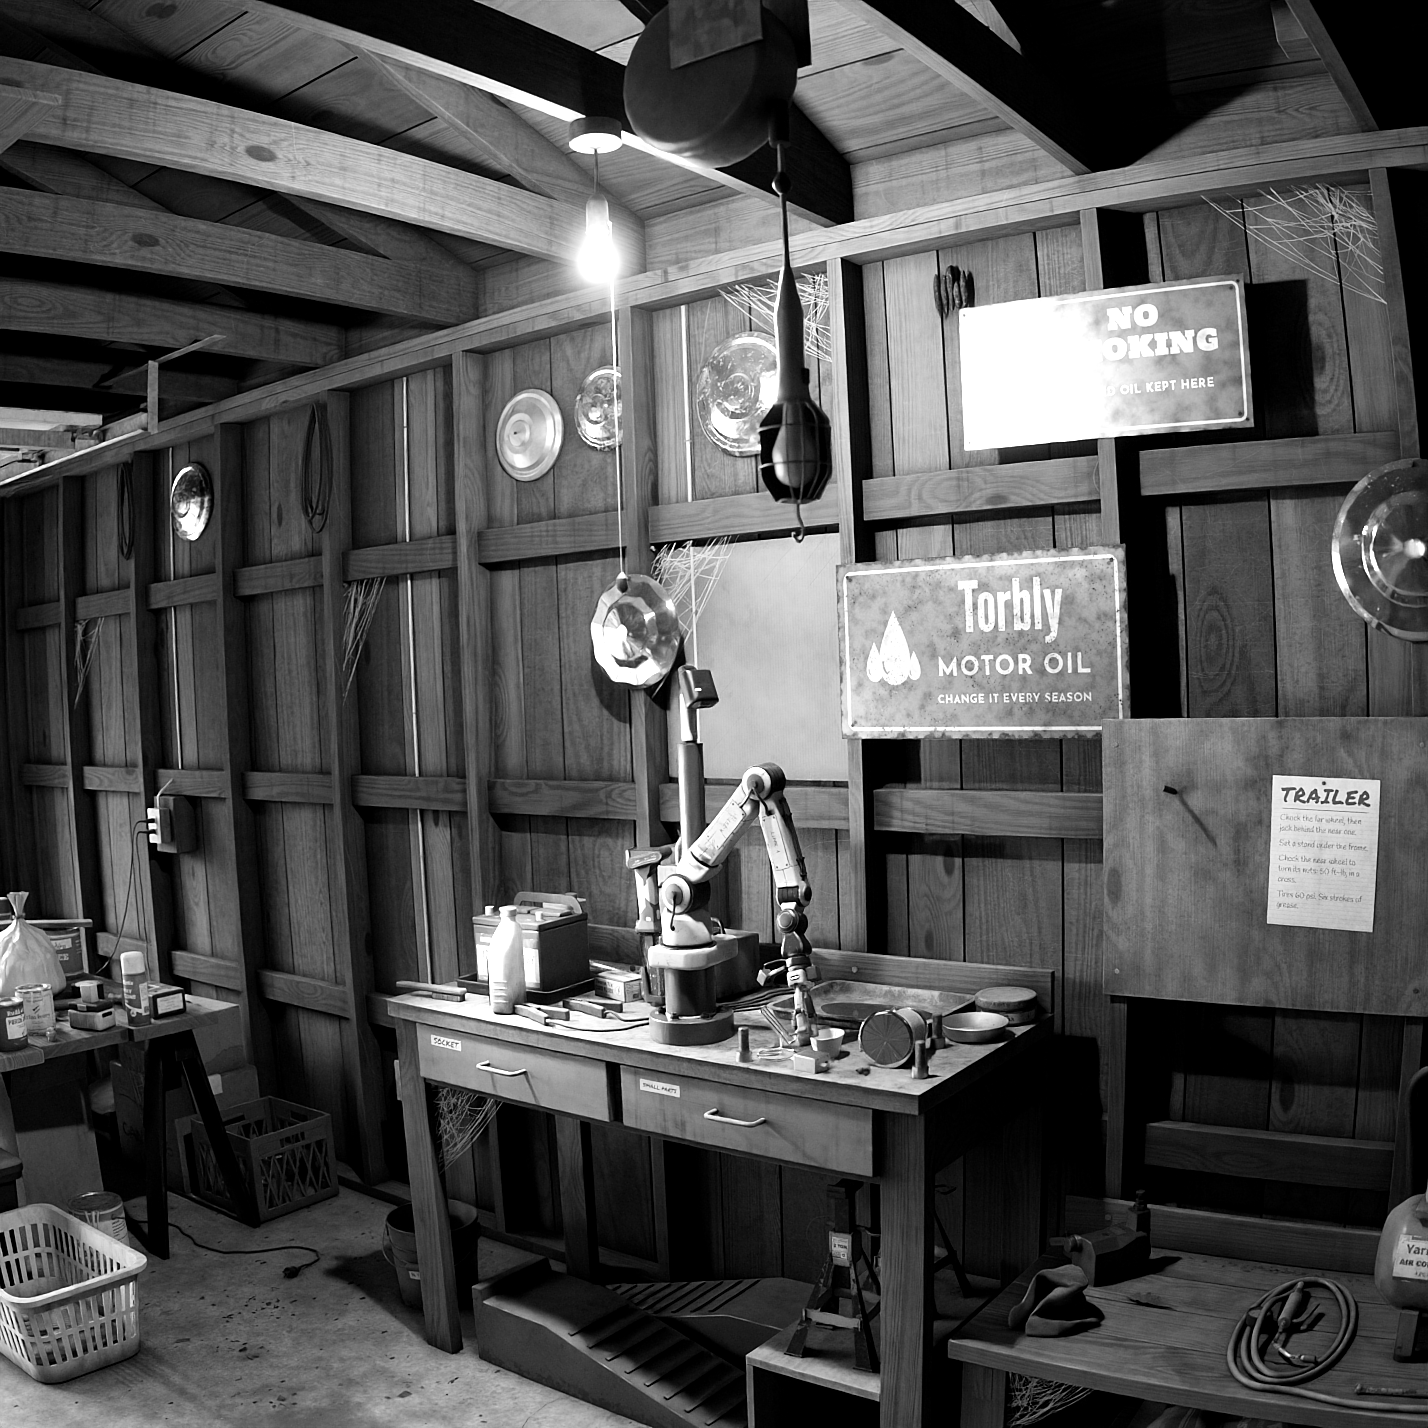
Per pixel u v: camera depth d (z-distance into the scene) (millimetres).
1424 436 2263
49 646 5439
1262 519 2514
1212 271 2525
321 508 4213
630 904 3541
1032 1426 2659
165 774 4804
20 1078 3531
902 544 2998
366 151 2613
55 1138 3644
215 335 3527
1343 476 2366
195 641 4705
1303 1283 2296
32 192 2592
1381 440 2314
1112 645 2627
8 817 5572
